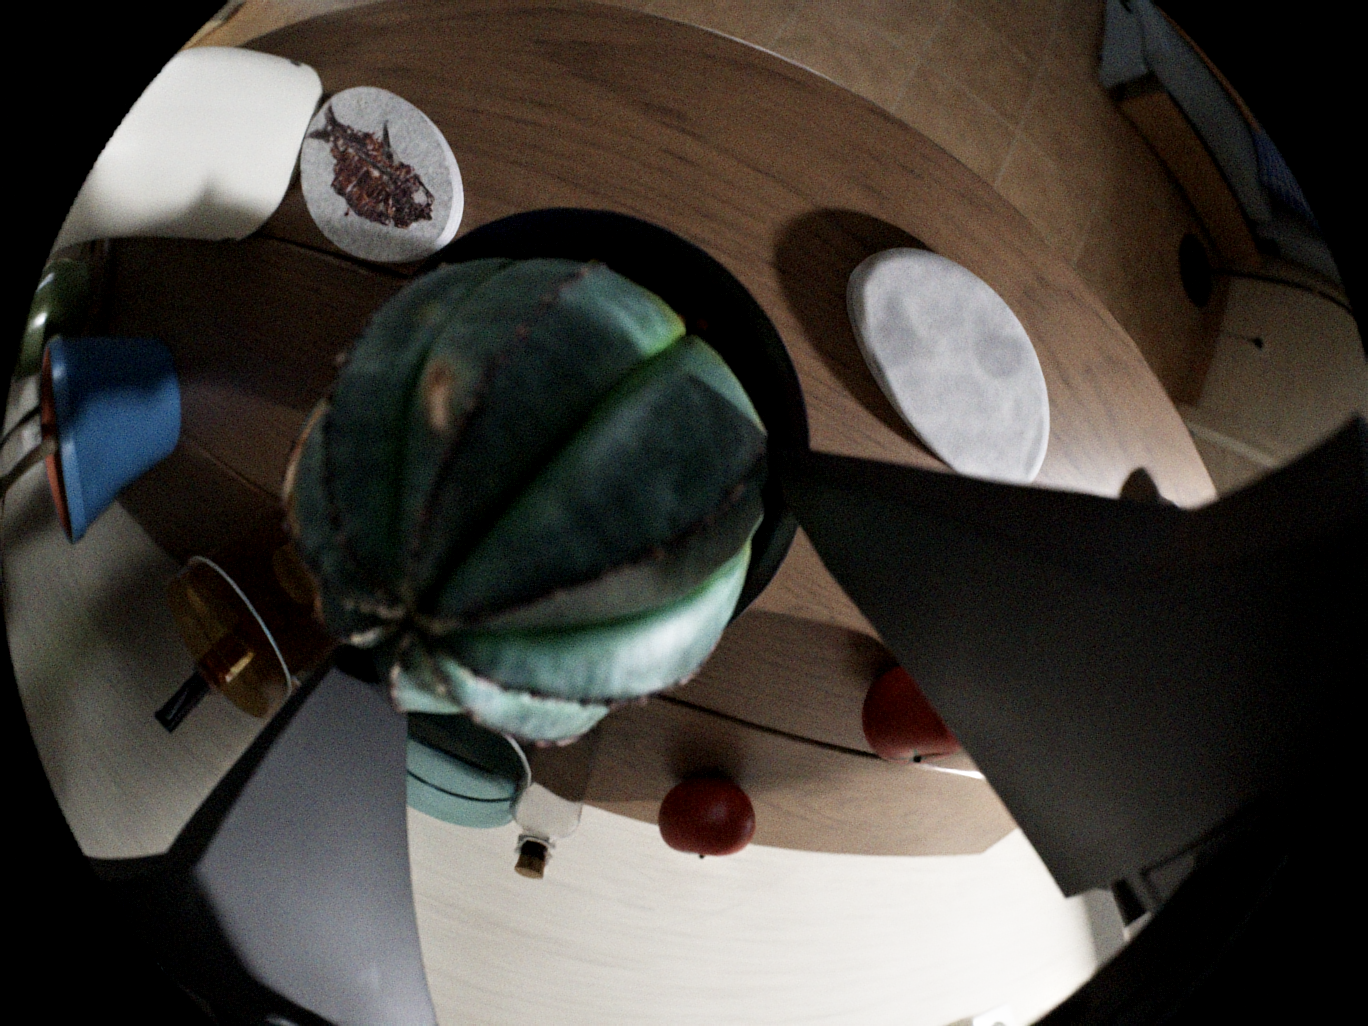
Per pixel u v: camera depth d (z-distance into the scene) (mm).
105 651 117
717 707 239
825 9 560
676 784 274
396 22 86
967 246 139
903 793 285
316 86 91
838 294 153
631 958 202
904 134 121
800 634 217
